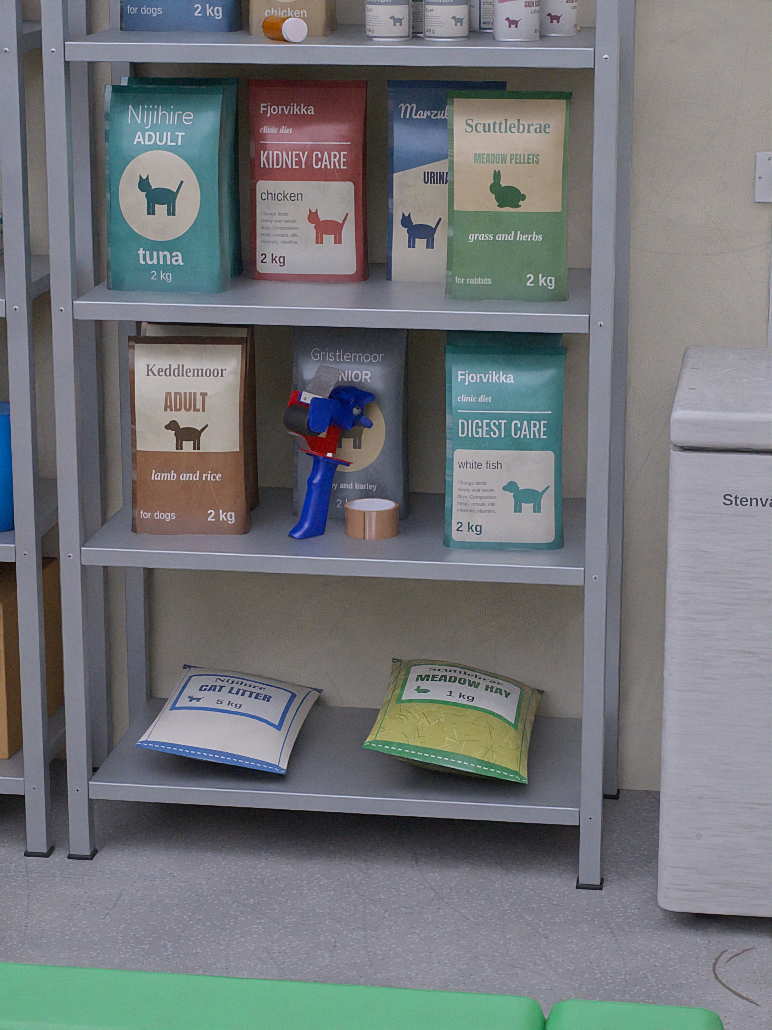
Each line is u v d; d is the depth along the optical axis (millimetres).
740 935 4074
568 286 4262
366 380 4342
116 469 4687
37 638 4285
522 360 4169
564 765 4416
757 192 4377
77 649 4279
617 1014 427
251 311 4091
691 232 4424
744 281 4431
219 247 4184
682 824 4021
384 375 4338
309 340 4364
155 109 4155
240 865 4350
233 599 4717
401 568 4162
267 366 4596
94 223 4534
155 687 4784
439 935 4075
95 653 4725
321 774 4374
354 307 4075
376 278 4339
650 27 4347
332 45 3966
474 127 4076
